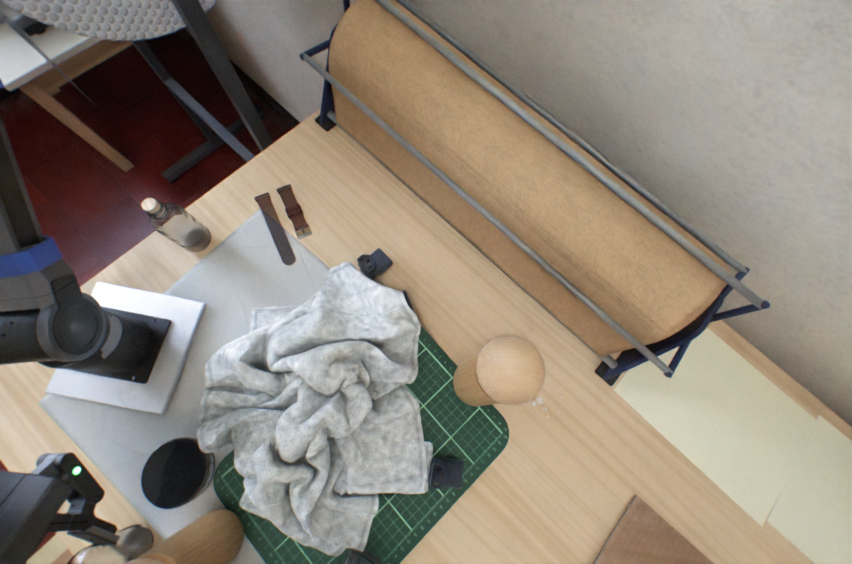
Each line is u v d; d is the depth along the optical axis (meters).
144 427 0.434
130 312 0.457
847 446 0.492
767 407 0.497
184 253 0.497
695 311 0.357
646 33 0.371
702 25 0.335
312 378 0.394
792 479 0.474
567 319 0.476
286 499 0.396
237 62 1.370
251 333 0.443
